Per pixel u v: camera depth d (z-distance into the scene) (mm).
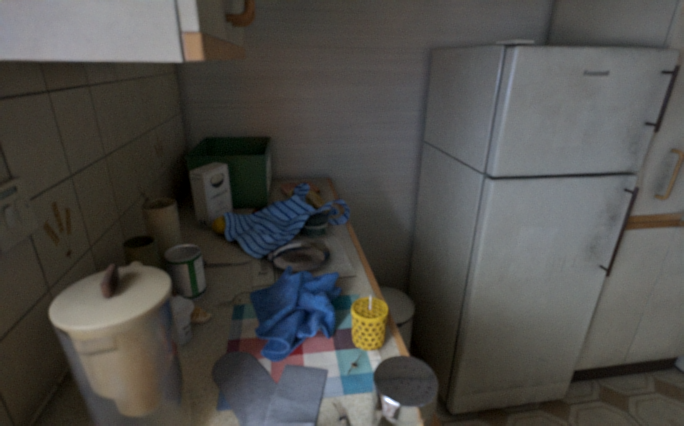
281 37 1484
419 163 1785
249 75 1518
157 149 1192
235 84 1523
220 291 880
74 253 694
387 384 495
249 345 714
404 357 540
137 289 455
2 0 343
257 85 1538
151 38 373
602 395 1713
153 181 1141
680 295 1578
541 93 1082
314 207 1353
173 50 380
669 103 1218
